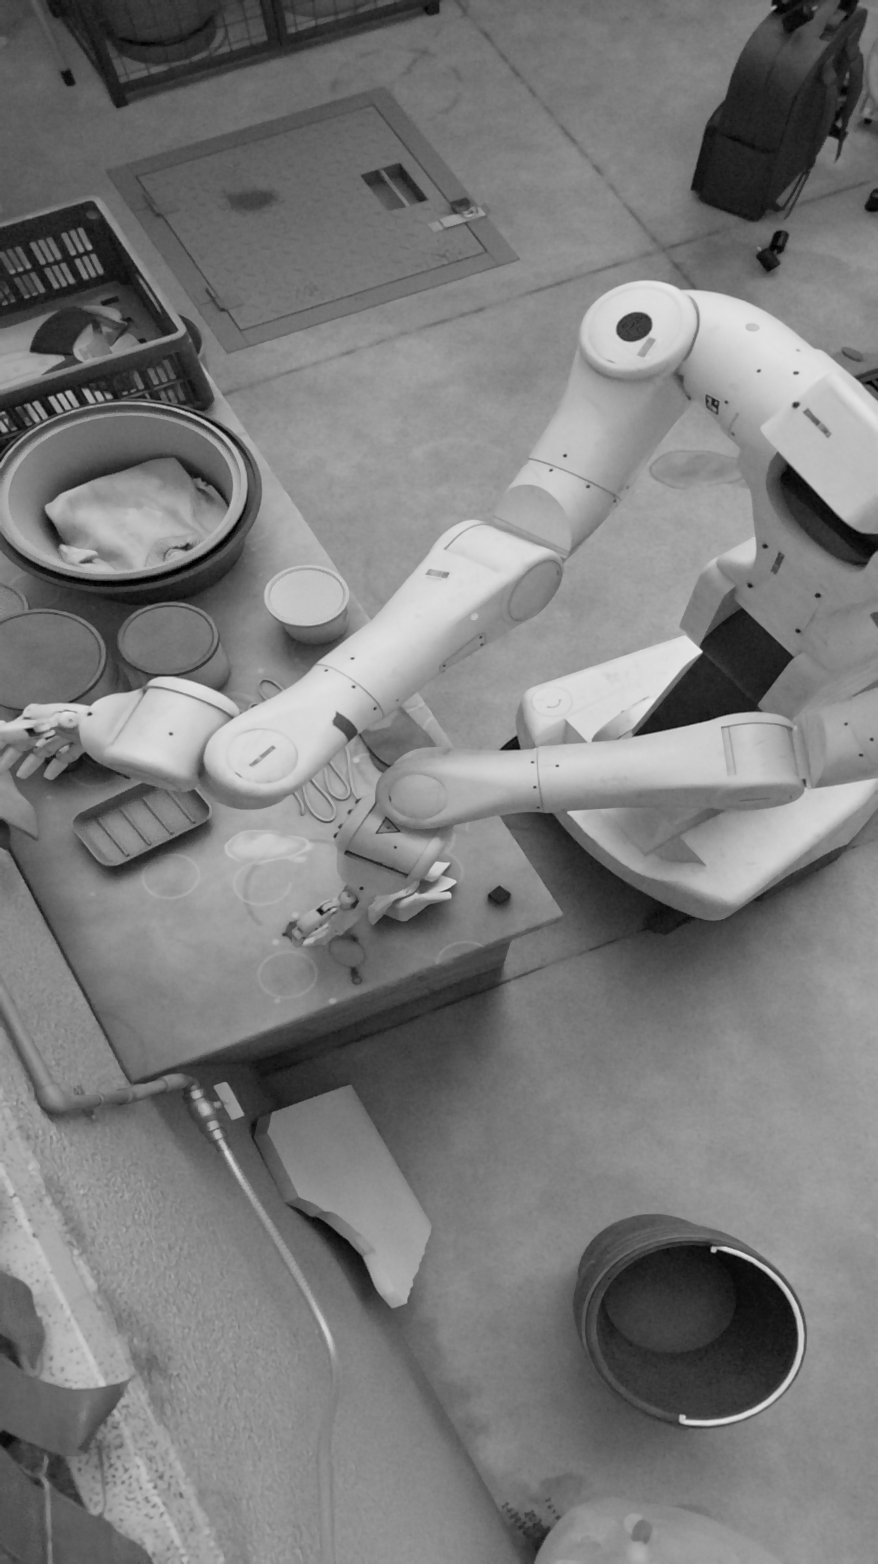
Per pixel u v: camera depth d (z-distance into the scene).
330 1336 1.328
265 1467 1.050
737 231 2.662
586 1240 2.007
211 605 1.506
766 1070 2.092
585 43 2.838
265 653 1.485
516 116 2.770
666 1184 2.034
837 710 1.011
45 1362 0.867
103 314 1.603
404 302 2.608
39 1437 0.770
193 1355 1.042
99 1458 0.841
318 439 2.501
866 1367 1.943
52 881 1.395
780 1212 2.018
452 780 1.086
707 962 2.152
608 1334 1.756
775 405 0.899
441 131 2.757
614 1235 1.882
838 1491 1.888
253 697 1.466
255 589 1.513
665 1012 2.124
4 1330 0.811
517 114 2.772
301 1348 1.366
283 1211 1.670
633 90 2.792
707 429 2.502
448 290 2.617
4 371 1.566
